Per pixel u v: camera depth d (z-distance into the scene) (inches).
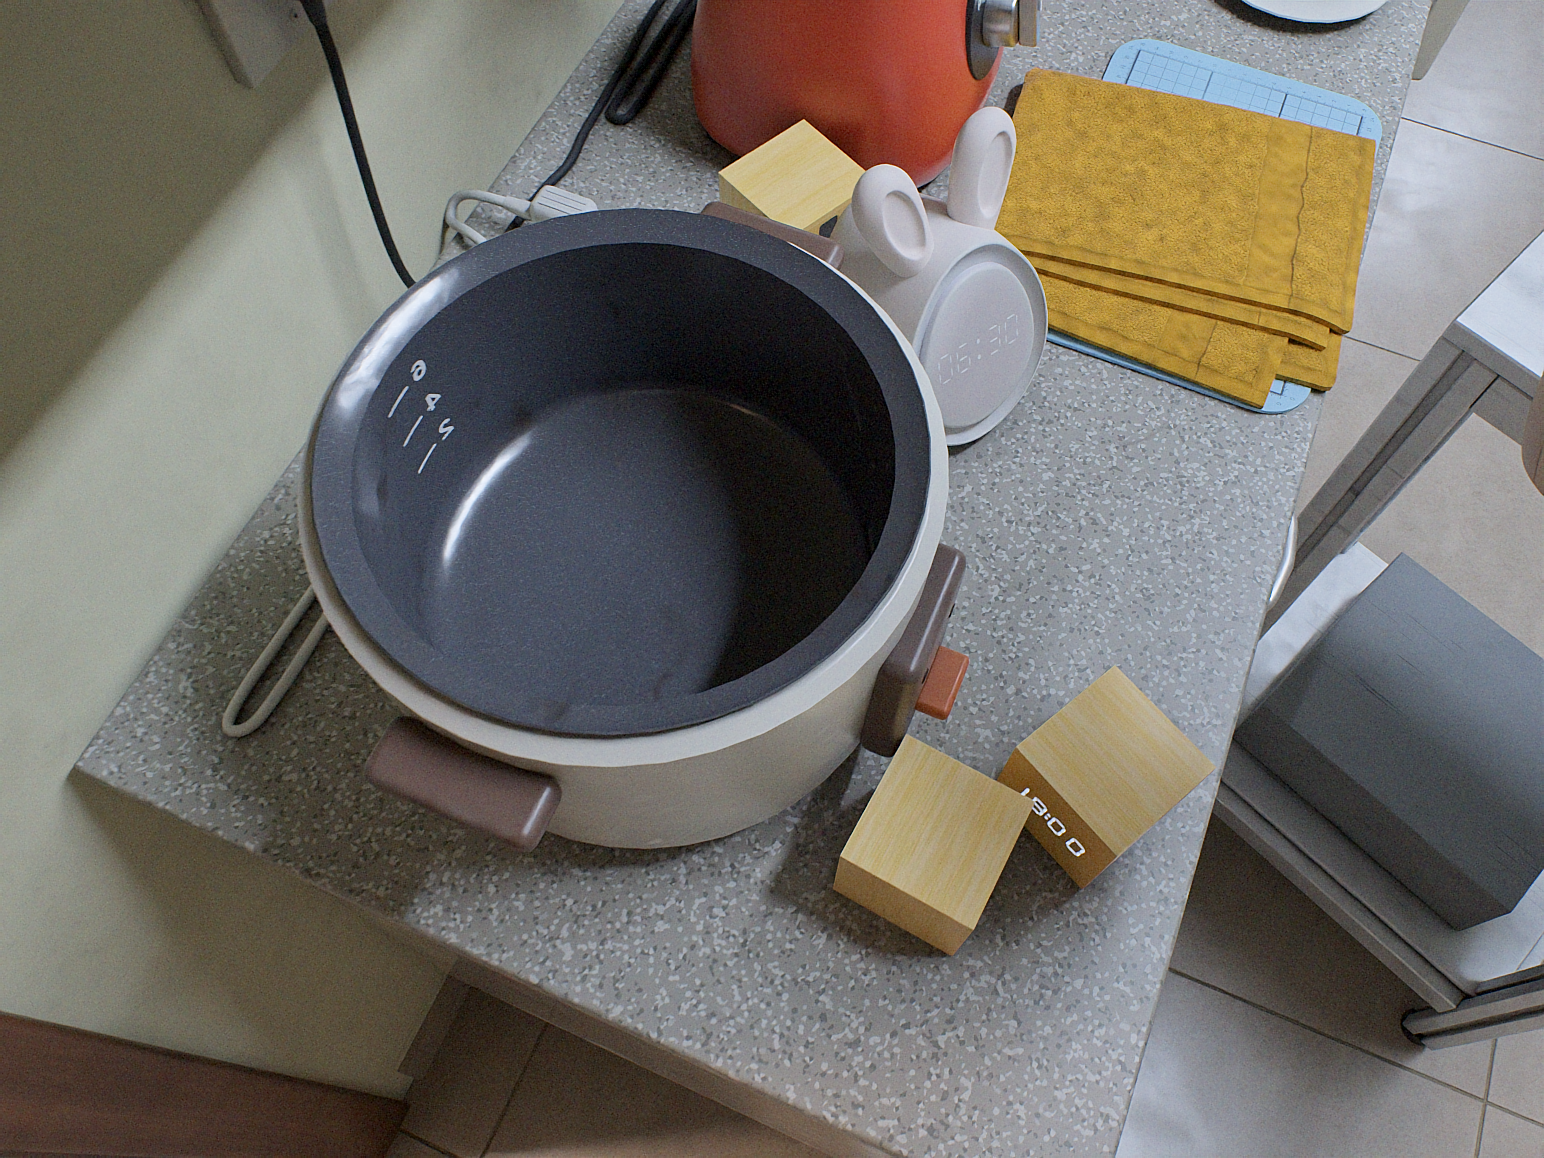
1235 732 52.41
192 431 23.53
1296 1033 53.06
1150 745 20.74
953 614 24.62
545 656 21.60
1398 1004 53.64
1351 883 50.16
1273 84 31.40
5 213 17.86
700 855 22.36
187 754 23.11
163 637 25.00
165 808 22.65
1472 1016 47.65
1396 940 49.56
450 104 27.71
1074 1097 20.58
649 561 22.47
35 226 18.44
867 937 21.73
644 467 23.38
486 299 20.26
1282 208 28.65
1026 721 23.61
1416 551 63.93
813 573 22.40
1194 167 29.20
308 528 17.82
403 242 27.98
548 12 30.25
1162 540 25.44
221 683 23.77
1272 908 55.48
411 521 21.08
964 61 27.09
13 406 19.29
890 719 19.89
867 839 19.96
